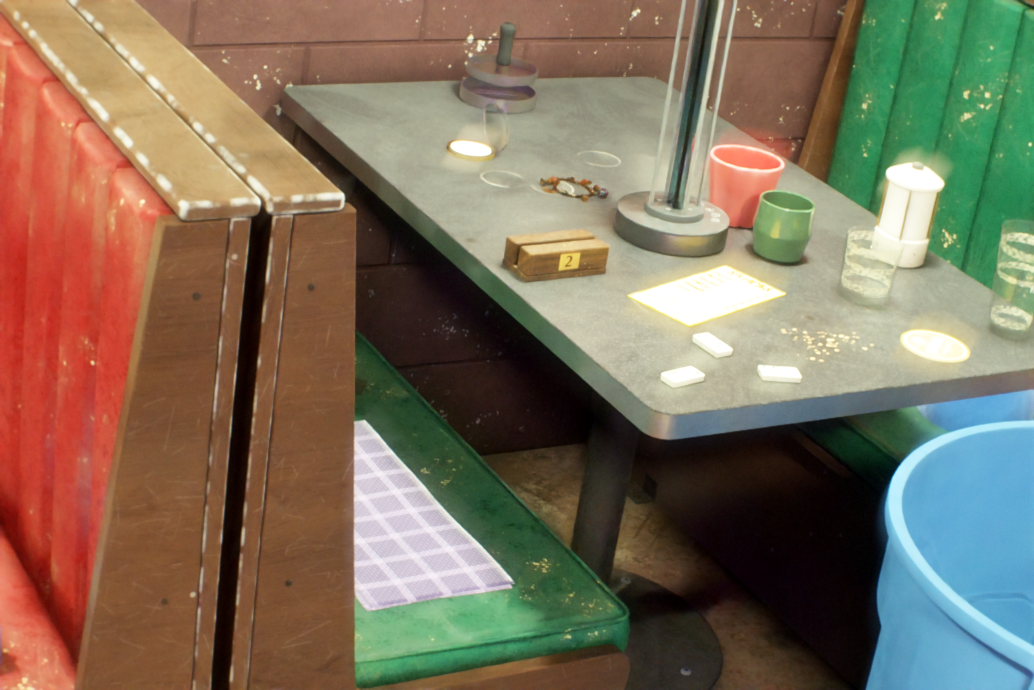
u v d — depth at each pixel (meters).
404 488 2.646
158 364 1.916
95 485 2.079
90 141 2.024
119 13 2.364
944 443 2.274
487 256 2.637
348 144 2.944
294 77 3.168
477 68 3.225
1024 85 3.294
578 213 2.835
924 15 3.491
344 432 2.069
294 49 3.145
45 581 2.331
